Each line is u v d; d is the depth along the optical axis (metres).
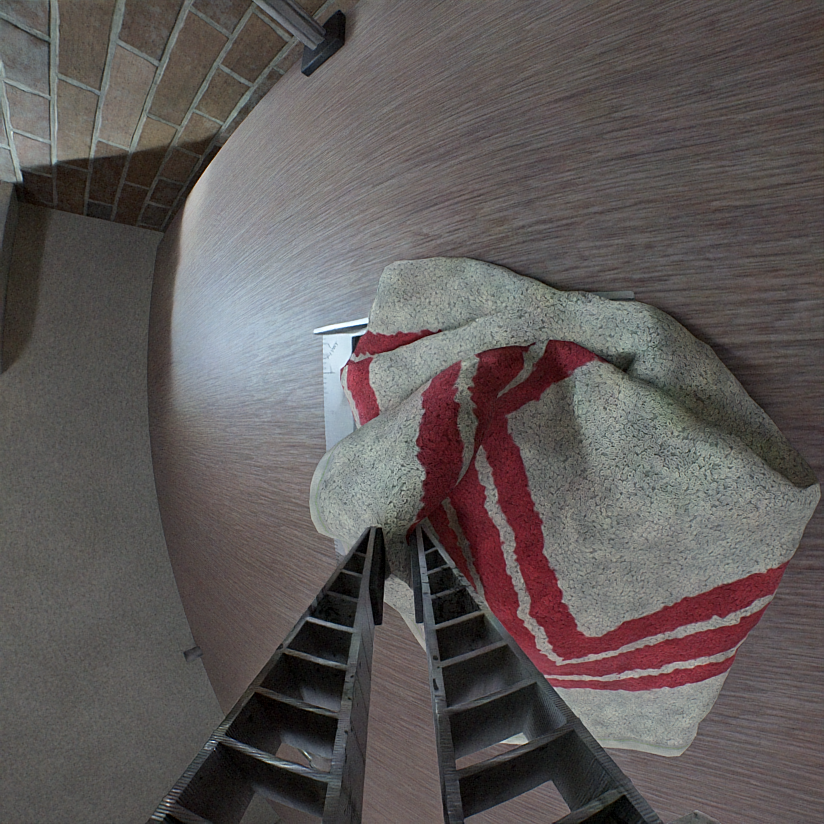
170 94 0.336
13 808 0.282
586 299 0.104
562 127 0.119
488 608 0.058
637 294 0.114
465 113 0.147
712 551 0.076
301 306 0.239
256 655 0.373
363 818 0.285
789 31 0.053
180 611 0.748
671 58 0.081
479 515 0.132
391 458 0.103
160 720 0.604
